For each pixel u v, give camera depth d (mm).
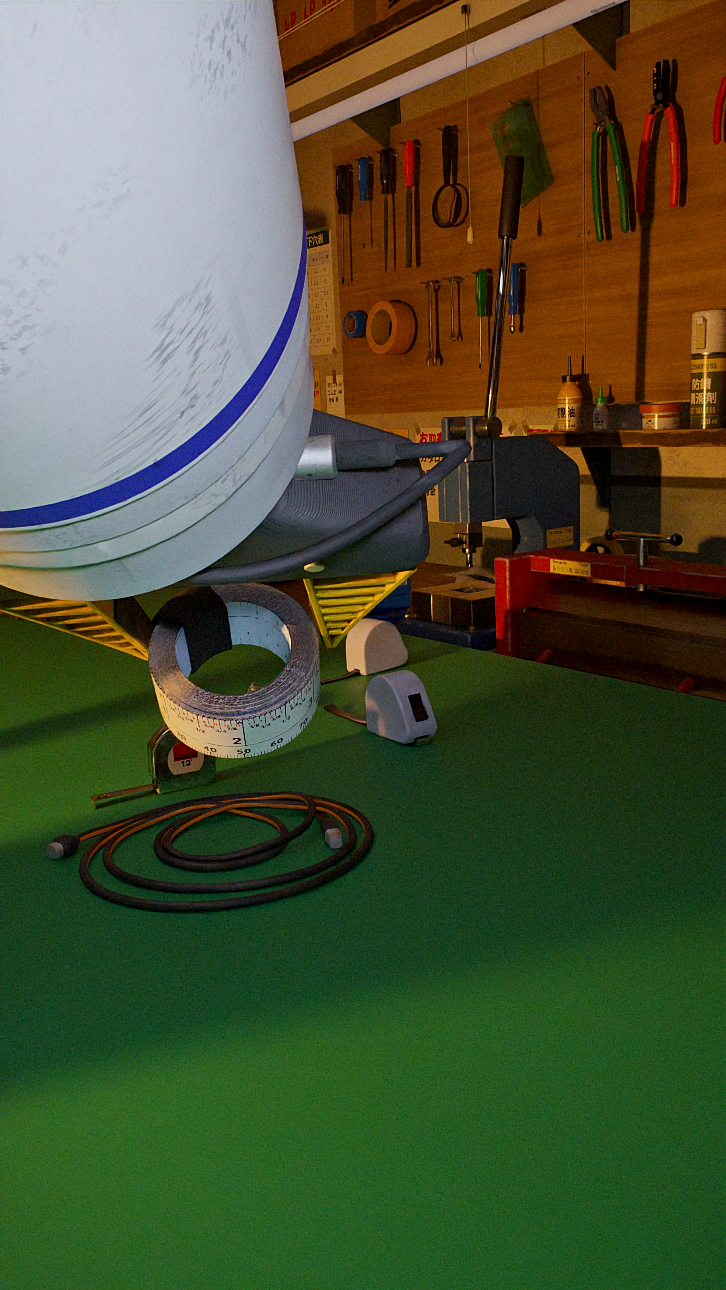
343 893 673
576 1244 385
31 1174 435
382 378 2469
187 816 800
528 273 2056
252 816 802
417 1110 462
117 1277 381
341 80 2037
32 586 218
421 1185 418
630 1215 397
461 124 2134
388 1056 502
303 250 181
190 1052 513
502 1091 472
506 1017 528
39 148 106
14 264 117
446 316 2261
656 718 1003
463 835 754
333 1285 372
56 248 118
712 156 1703
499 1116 456
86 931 640
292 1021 534
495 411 1545
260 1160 436
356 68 1994
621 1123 447
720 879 666
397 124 2287
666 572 1268
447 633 1581
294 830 744
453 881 682
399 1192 414
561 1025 519
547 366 2056
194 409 165
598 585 1390
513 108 2018
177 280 138
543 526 1669
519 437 1618
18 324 126
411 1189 416
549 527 1677
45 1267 387
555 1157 429
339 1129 452
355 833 753
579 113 1897
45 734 1052
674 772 857
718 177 1700
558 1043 505
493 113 2061
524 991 551
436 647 1343
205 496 194
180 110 118
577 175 1923
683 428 1859
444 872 696
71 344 134
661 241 1804
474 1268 376
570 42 1917
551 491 1668
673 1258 376
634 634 1287
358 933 621
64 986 579
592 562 1360
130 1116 468
